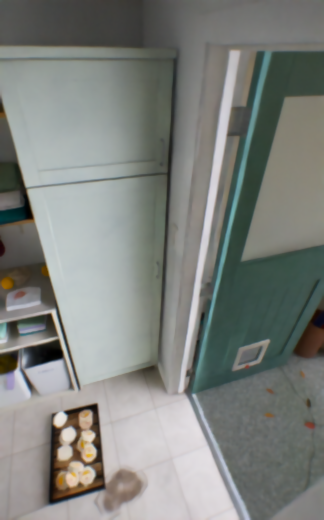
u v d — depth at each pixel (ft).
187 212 3.574
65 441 5.463
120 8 3.814
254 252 4.233
